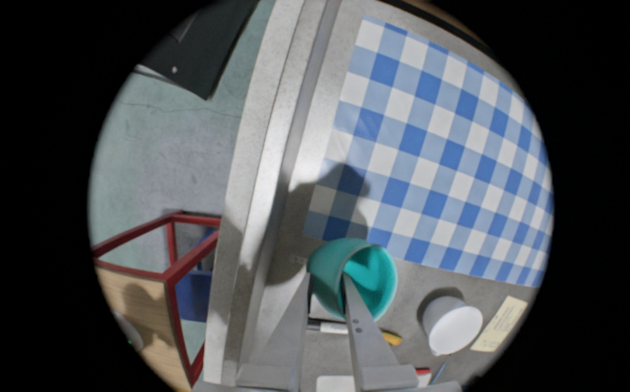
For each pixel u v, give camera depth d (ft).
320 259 0.624
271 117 0.481
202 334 4.372
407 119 0.931
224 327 0.753
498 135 0.966
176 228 3.804
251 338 0.990
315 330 1.097
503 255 1.125
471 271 1.132
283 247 1.040
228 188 0.640
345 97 0.898
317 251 0.692
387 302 0.631
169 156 3.507
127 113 3.268
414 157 0.972
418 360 1.272
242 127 0.603
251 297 0.587
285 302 1.110
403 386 0.249
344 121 0.921
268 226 0.557
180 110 3.347
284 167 0.564
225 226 0.666
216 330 0.755
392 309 1.158
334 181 0.977
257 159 0.626
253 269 0.562
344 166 0.964
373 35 0.841
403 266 1.099
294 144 0.667
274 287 1.086
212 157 3.561
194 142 3.485
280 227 1.016
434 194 1.017
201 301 2.540
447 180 1.005
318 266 0.613
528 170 1.017
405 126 0.938
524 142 0.980
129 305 1.572
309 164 0.957
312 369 1.234
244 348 0.726
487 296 1.189
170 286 1.642
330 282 0.557
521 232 1.100
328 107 0.907
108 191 3.558
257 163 0.628
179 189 3.647
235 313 0.591
